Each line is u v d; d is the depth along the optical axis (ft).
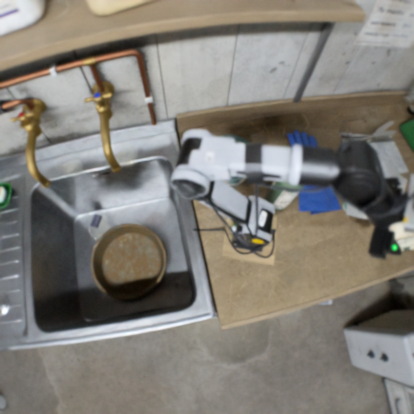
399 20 1.946
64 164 2.811
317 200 2.632
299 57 2.330
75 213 3.618
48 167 2.797
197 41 1.977
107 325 2.264
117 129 2.736
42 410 4.281
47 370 4.562
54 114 2.329
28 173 2.769
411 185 1.158
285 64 2.386
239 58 2.227
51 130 2.517
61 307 2.819
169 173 3.113
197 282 2.417
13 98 1.999
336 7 1.234
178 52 2.043
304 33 2.056
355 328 4.432
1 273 2.402
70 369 4.598
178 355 4.775
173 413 4.392
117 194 3.426
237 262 2.467
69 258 3.326
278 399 4.496
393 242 1.317
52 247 2.947
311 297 2.361
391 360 3.332
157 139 2.929
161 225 3.689
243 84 2.556
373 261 2.478
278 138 2.943
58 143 2.675
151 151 2.875
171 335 4.901
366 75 2.685
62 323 2.677
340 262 2.475
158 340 4.862
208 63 2.219
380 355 3.593
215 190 1.696
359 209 1.212
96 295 3.344
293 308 2.325
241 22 1.218
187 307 2.465
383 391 4.484
